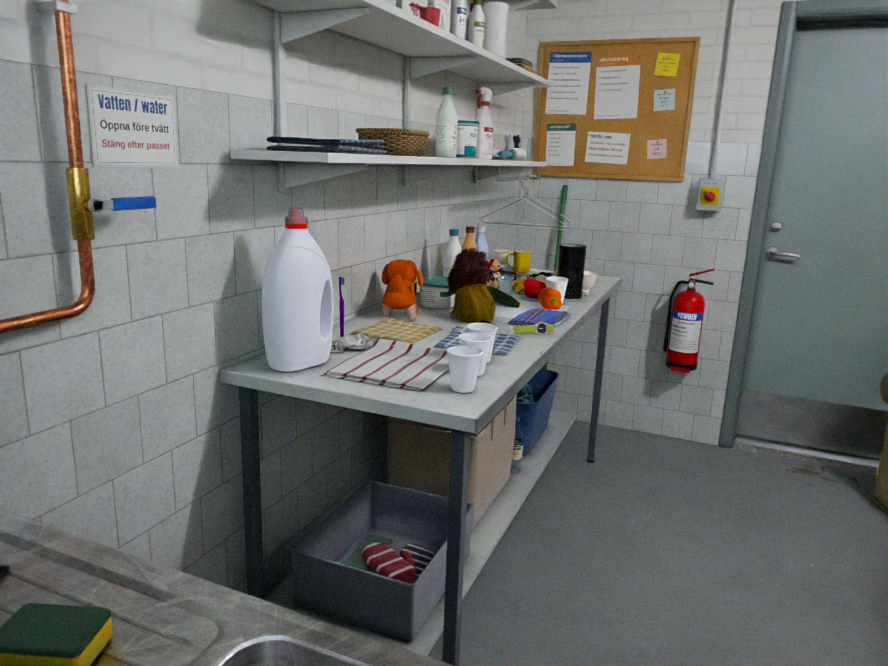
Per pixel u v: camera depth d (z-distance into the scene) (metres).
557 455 3.245
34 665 0.634
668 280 3.352
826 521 2.720
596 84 3.279
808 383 3.359
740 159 3.111
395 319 2.021
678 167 3.211
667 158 3.222
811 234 3.216
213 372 1.527
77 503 1.231
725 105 3.093
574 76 3.312
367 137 1.808
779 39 2.944
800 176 3.184
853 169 3.094
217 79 1.430
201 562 1.572
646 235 3.348
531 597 2.178
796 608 2.171
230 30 1.447
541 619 2.075
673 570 2.352
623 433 3.540
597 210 3.418
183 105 1.346
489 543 2.083
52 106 1.090
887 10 2.776
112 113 1.190
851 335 3.239
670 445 3.409
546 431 2.969
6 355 1.071
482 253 2.101
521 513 2.697
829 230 3.183
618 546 2.488
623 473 3.080
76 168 1.089
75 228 1.112
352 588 1.668
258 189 1.593
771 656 1.952
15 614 0.676
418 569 1.914
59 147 1.110
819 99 3.089
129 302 1.283
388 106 2.139
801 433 3.421
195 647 0.686
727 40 3.035
